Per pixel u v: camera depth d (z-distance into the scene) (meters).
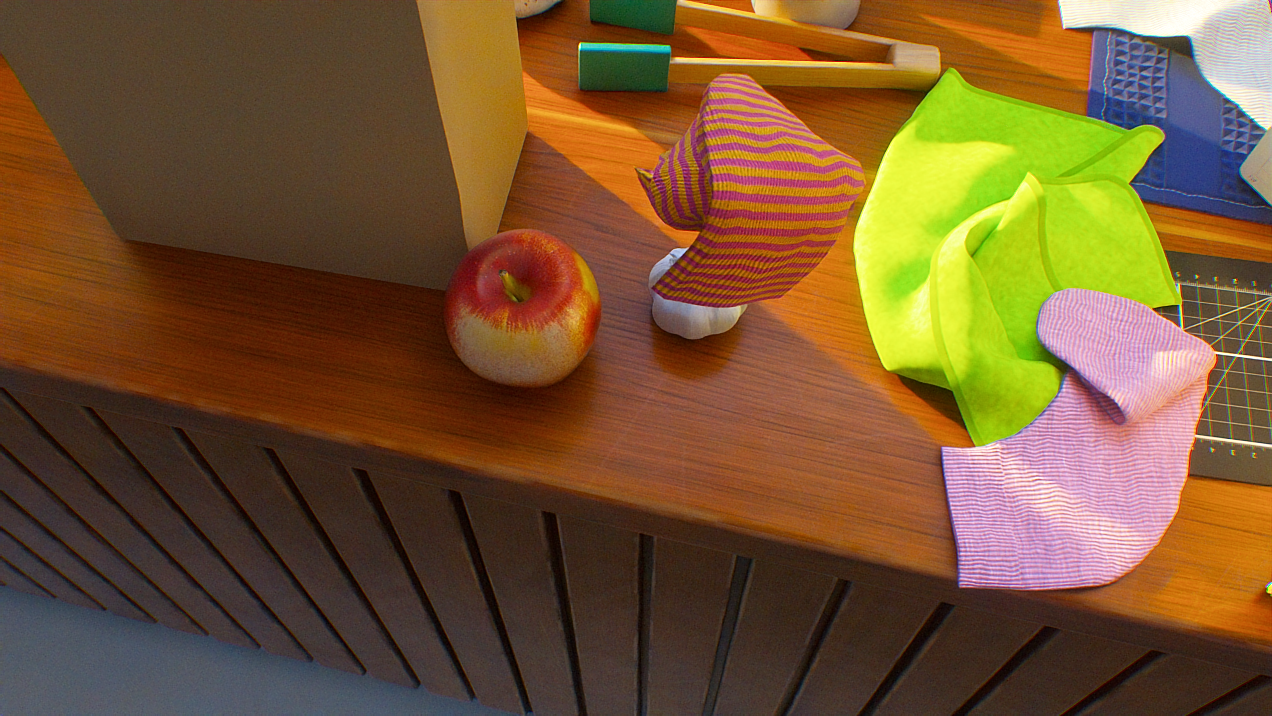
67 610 1.488
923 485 0.583
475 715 1.430
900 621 0.764
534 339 0.554
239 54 0.491
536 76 0.708
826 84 0.697
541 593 0.897
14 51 0.522
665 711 1.135
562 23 0.728
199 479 0.853
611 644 0.974
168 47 0.496
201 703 1.434
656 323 0.609
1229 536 0.572
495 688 1.225
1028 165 0.669
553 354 0.560
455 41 0.542
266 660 1.459
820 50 0.711
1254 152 0.652
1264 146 0.644
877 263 0.630
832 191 0.443
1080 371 0.585
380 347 0.618
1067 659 0.752
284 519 0.888
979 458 0.585
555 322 0.555
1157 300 0.624
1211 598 0.557
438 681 1.261
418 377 0.610
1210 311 0.629
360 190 0.565
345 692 1.442
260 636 1.277
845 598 0.756
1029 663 0.776
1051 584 0.555
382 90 0.499
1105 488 0.579
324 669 1.455
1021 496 0.577
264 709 1.431
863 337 0.623
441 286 0.631
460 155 0.558
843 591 0.769
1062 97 0.703
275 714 1.428
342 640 1.226
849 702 0.956
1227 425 0.597
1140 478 0.581
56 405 0.788
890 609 0.749
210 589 1.142
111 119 0.552
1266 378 0.610
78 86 0.535
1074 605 0.557
